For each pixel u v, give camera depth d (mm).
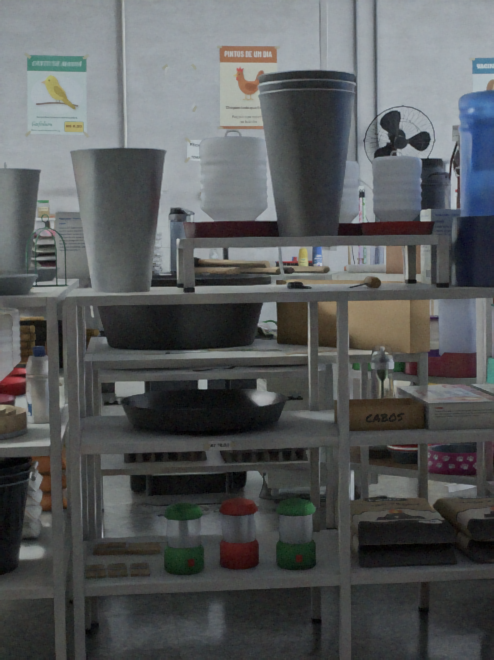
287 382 5104
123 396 8631
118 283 3011
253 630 3384
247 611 3561
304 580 2962
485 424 3032
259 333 4117
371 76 8999
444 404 3018
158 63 8834
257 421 3017
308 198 2961
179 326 3652
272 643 3271
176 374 4442
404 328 3469
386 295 2935
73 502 2891
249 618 3493
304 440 2938
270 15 8893
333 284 3376
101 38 8780
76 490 2890
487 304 4069
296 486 5138
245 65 8897
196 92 8876
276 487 5130
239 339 3759
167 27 8823
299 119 2926
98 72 8794
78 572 2903
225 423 2970
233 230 3052
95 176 2969
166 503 5042
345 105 2960
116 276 3008
